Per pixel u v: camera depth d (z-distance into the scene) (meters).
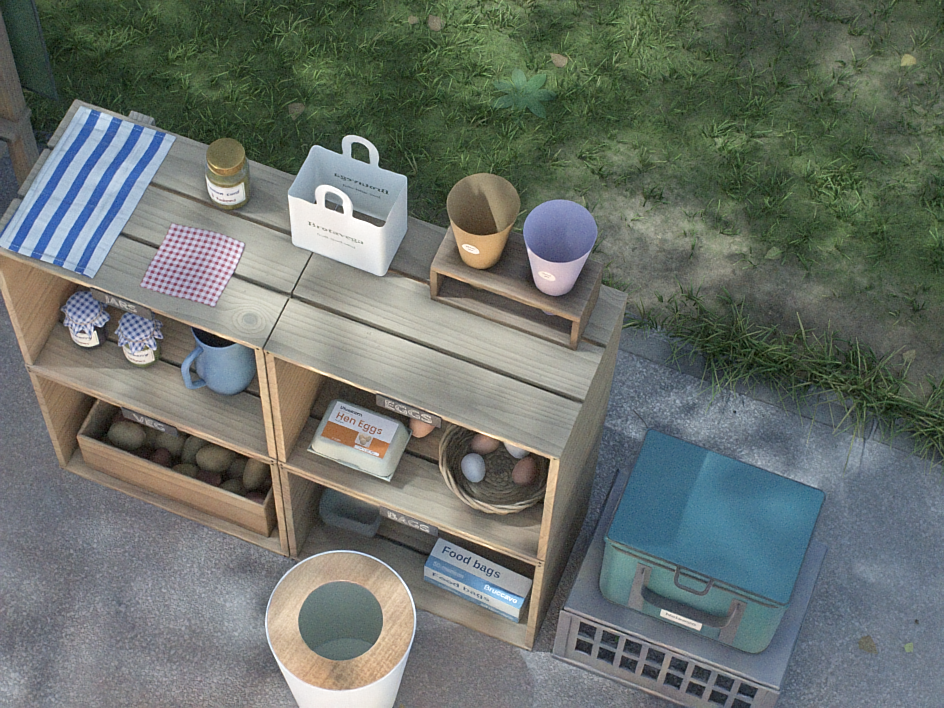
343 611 3.614
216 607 3.728
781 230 4.197
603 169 4.261
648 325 4.069
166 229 3.191
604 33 4.449
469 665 3.687
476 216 3.056
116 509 3.823
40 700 3.623
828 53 4.442
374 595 3.397
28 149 4.007
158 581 3.750
